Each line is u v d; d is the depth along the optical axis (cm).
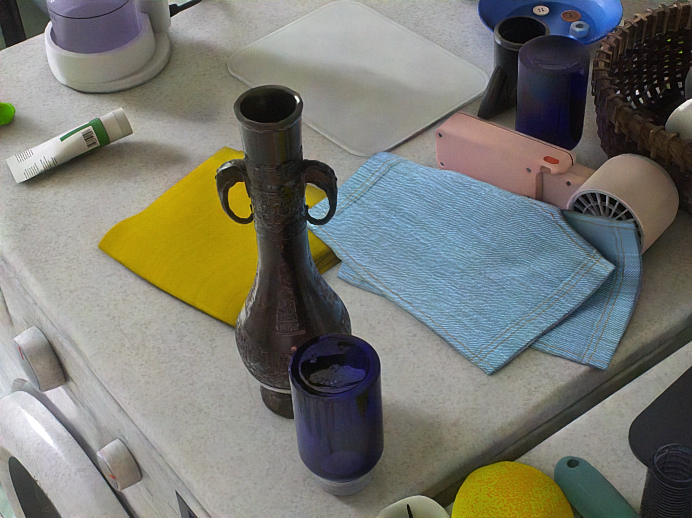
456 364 92.9
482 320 95.3
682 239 101.5
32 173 110.7
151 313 98.3
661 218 96.8
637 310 96.0
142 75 120.3
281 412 89.8
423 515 70.2
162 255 101.0
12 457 130.9
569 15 125.0
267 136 73.6
